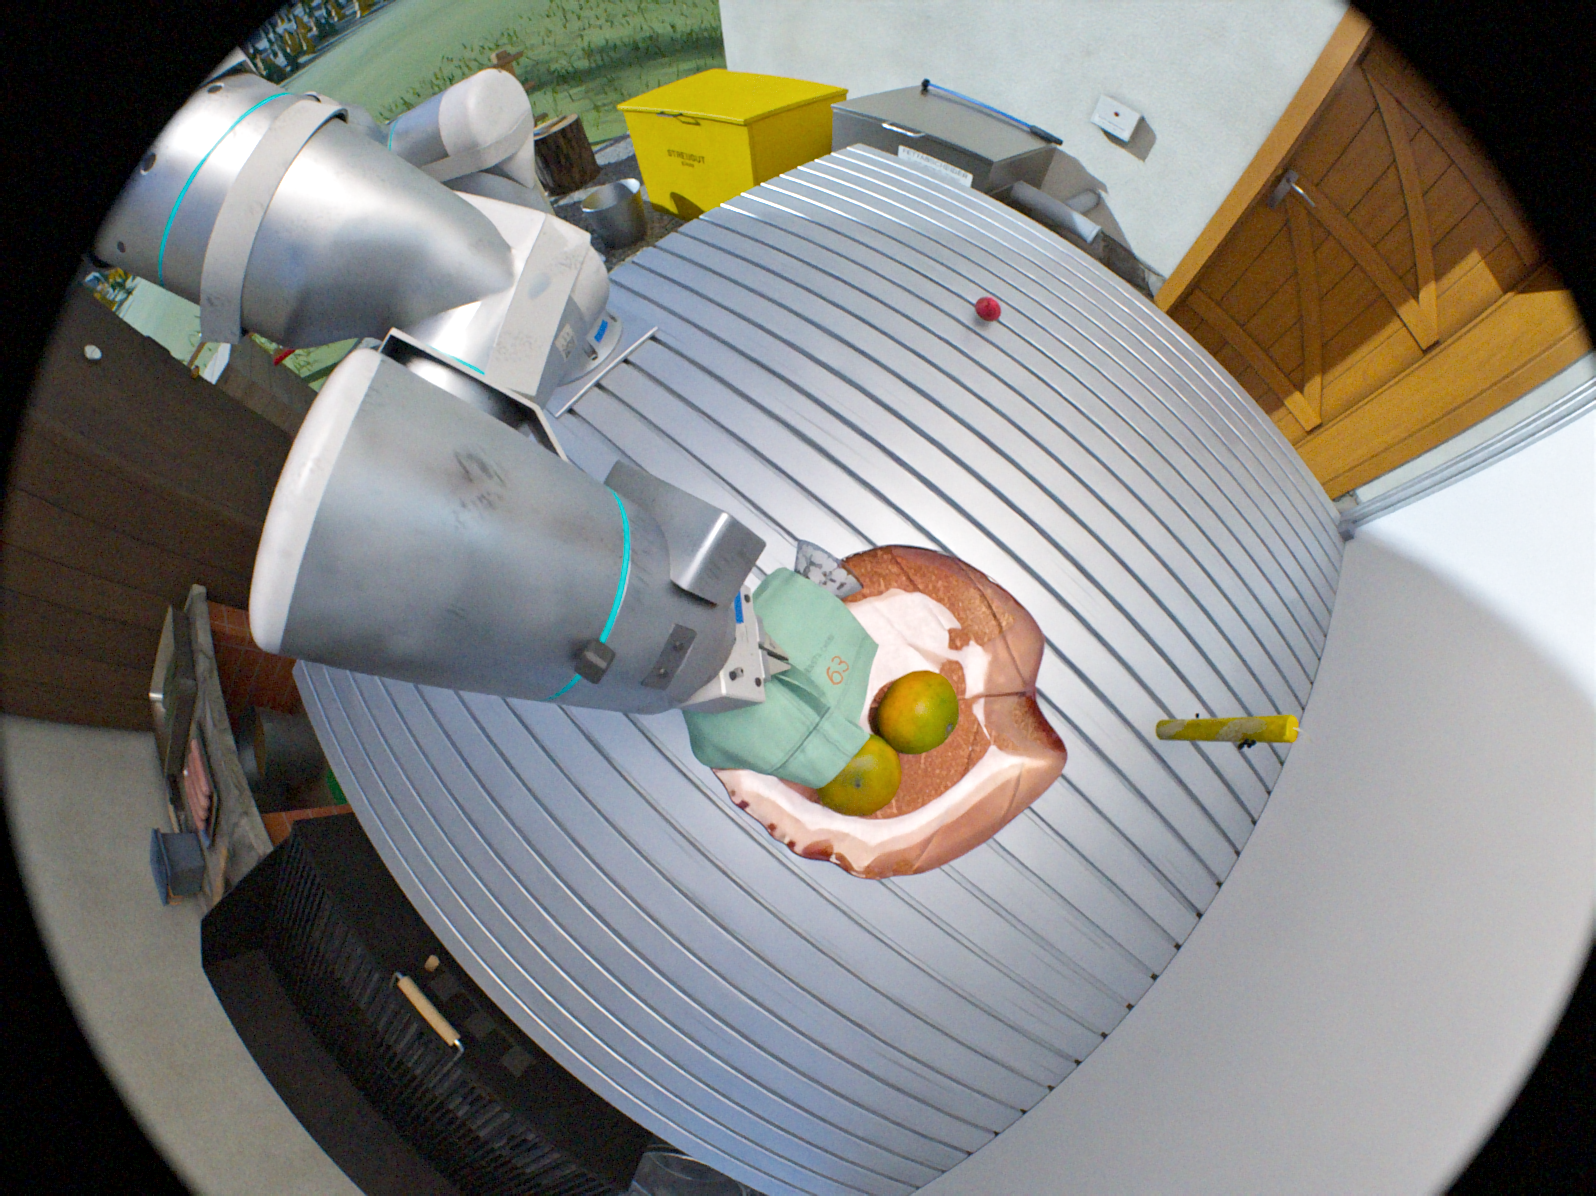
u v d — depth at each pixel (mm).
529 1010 416
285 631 69
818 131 1124
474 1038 421
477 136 166
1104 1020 412
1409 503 344
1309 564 503
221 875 317
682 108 944
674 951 434
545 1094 422
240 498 573
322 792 855
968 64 728
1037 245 587
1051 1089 660
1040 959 430
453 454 97
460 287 125
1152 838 449
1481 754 129
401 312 117
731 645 255
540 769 463
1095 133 739
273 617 64
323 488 64
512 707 484
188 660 393
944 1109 407
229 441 566
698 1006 425
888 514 504
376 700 472
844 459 514
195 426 403
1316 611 491
